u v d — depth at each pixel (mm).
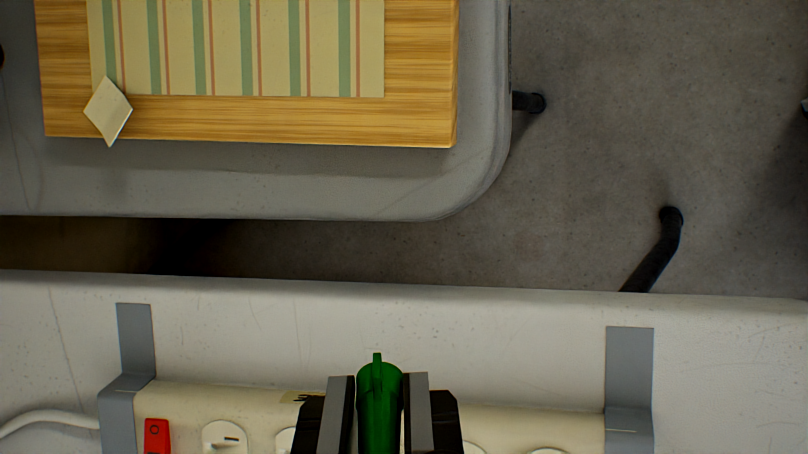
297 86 403
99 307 481
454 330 427
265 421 436
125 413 457
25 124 469
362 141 401
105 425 462
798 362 387
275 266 1266
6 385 510
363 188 425
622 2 1066
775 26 1026
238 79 410
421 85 389
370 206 426
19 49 461
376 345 440
